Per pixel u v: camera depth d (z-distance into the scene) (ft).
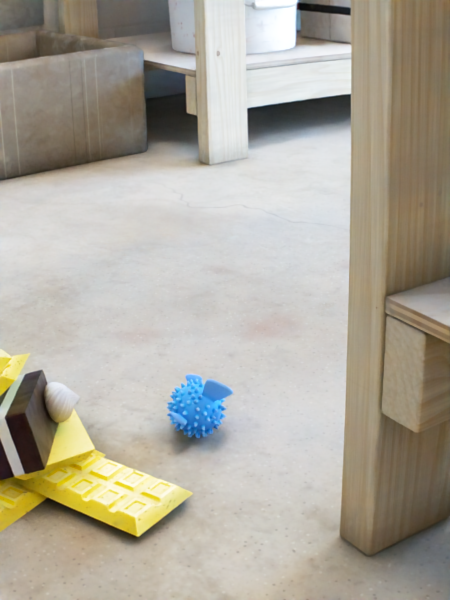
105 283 4.110
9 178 5.775
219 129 5.833
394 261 2.035
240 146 5.959
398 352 2.054
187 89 5.877
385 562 2.314
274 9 6.274
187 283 4.084
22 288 4.085
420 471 2.329
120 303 3.902
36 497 2.598
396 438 2.232
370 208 2.018
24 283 4.139
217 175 5.661
